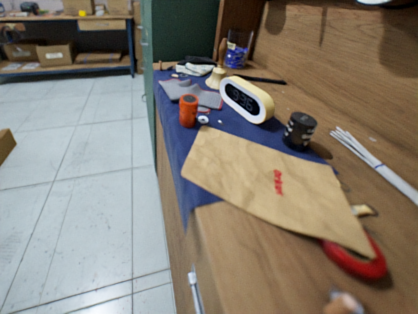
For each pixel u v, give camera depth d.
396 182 0.273
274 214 0.236
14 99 1.884
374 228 0.226
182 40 0.758
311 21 0.510
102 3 2.504
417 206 0.250
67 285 0.698
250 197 0.257
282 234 0.219
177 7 0.696
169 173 0.546
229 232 0.221
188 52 0.787
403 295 0.176
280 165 0.305
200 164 0.304
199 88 0.528
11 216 0.909
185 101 0.369
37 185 1.055
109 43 2.866
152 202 0.976
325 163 0.311
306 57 0.532
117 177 1.105
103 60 2.307
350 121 0.416
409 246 0.210
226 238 0.215
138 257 0.773
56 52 2.140
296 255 0.202
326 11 0.469
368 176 0.291
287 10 0.587
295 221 0.223
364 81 0.399
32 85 2.166
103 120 1.593
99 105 1.801
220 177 0.284
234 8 0.678
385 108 0.368
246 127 0.392
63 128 1.494
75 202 0.972
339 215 0.221
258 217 0.236
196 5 0.707
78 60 2.257
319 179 0.277
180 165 0.308
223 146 0.341
